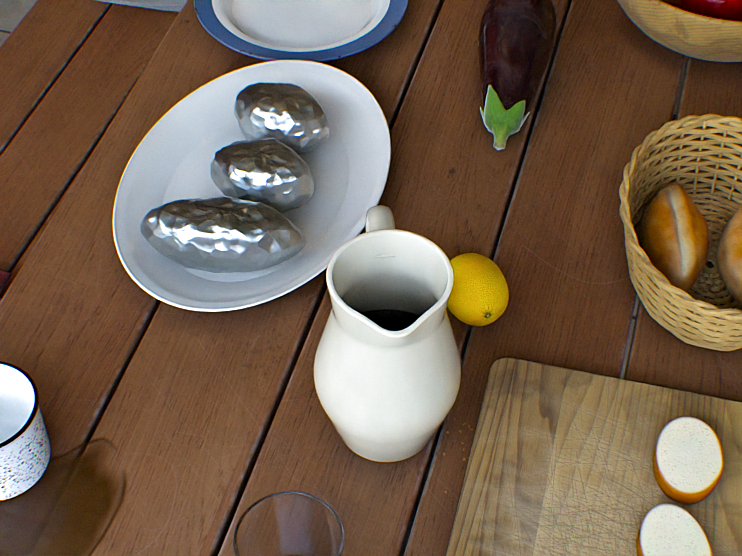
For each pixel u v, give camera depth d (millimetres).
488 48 1370
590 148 1358
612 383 1134
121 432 1120
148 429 1122
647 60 1452
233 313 1208
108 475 1092
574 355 1179
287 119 1294
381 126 1334
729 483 1068
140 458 1103
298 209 1284
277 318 1204
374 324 951
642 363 1174
